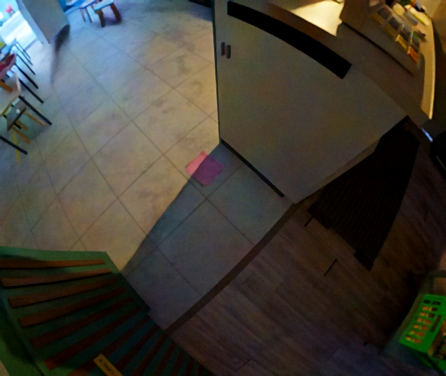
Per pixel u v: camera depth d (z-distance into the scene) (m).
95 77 1.472
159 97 1.353
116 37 1.674
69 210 1.109
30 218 1.086
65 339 0.336
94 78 1.468
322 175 0.655
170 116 1.298
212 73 1.417
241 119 0.813
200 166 1.176
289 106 0.541
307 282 0.981
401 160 1.192
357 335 0.851
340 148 0.496
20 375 0.136
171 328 0.910
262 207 1.111
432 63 0.294
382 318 0.867
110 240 1.057
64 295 0.469
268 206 1.112
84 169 1.194
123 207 1.116
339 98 0.385
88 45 1.679
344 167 0.538
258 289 0.979
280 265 1.015
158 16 1.771
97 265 0.812
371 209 1.087
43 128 1.328
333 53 0.303
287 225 1.080
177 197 1.133
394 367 0.580
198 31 1.619
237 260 1.028
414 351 0.529
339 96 0.381
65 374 0.237
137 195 1.138
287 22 0.327
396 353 0.616
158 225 1.086
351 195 1.118
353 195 1.118
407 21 0.382
